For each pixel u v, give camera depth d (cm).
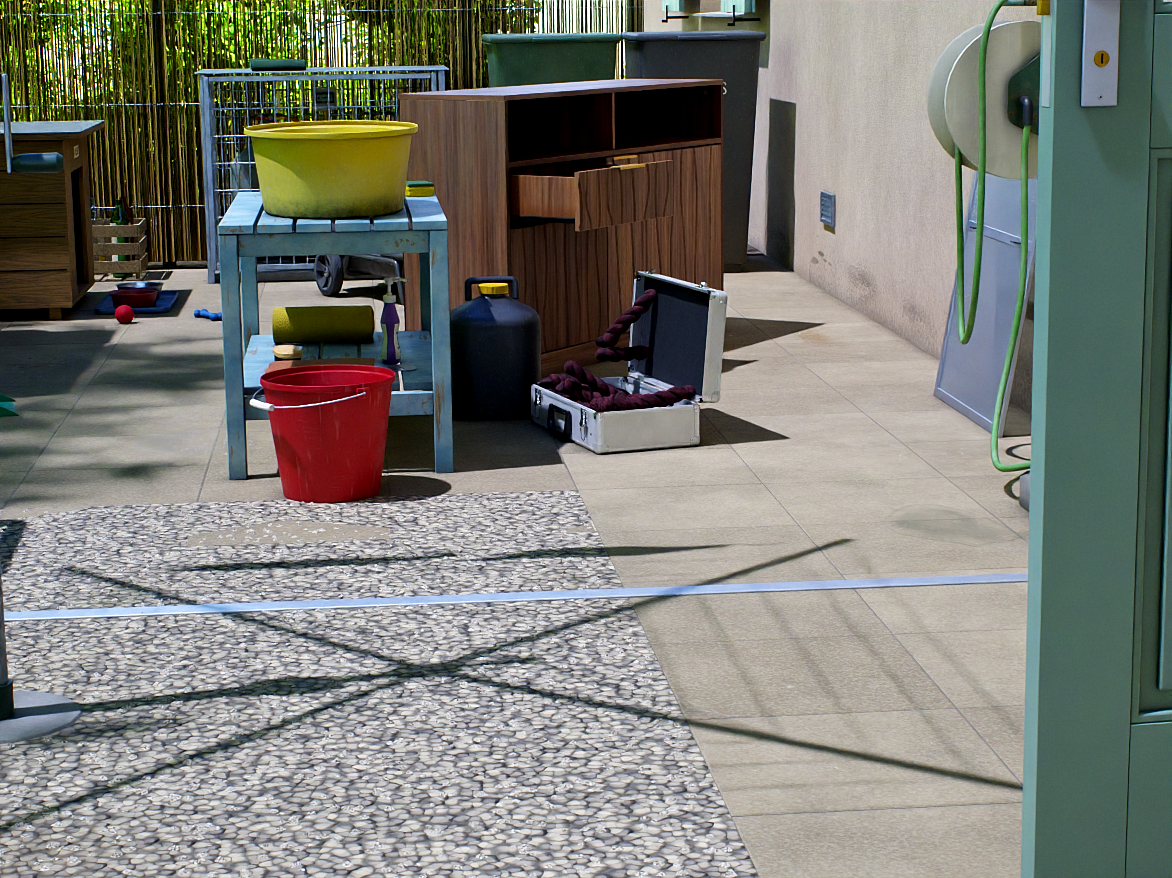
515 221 633.1
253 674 353.7
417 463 514.8
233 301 491.9
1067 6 237.4
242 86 895.1
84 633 378.1
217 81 839.9
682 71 847.1
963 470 499.6
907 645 365.0
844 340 692.5
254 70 846.2
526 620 382.6
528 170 632.7
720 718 329.4
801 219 850.4
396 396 500.3
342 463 472.5
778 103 889.0
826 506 466.0
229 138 899.3
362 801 296.6
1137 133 241.5
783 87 877.6
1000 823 285.9
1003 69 489.5
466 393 565.0
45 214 750.8
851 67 756.8
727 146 855.6
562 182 600.9
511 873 271.4
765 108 917.5
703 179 697.5
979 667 352.5
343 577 413.0
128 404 596.5
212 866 274.8
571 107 661.8
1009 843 279.1
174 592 403.9
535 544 436.3
